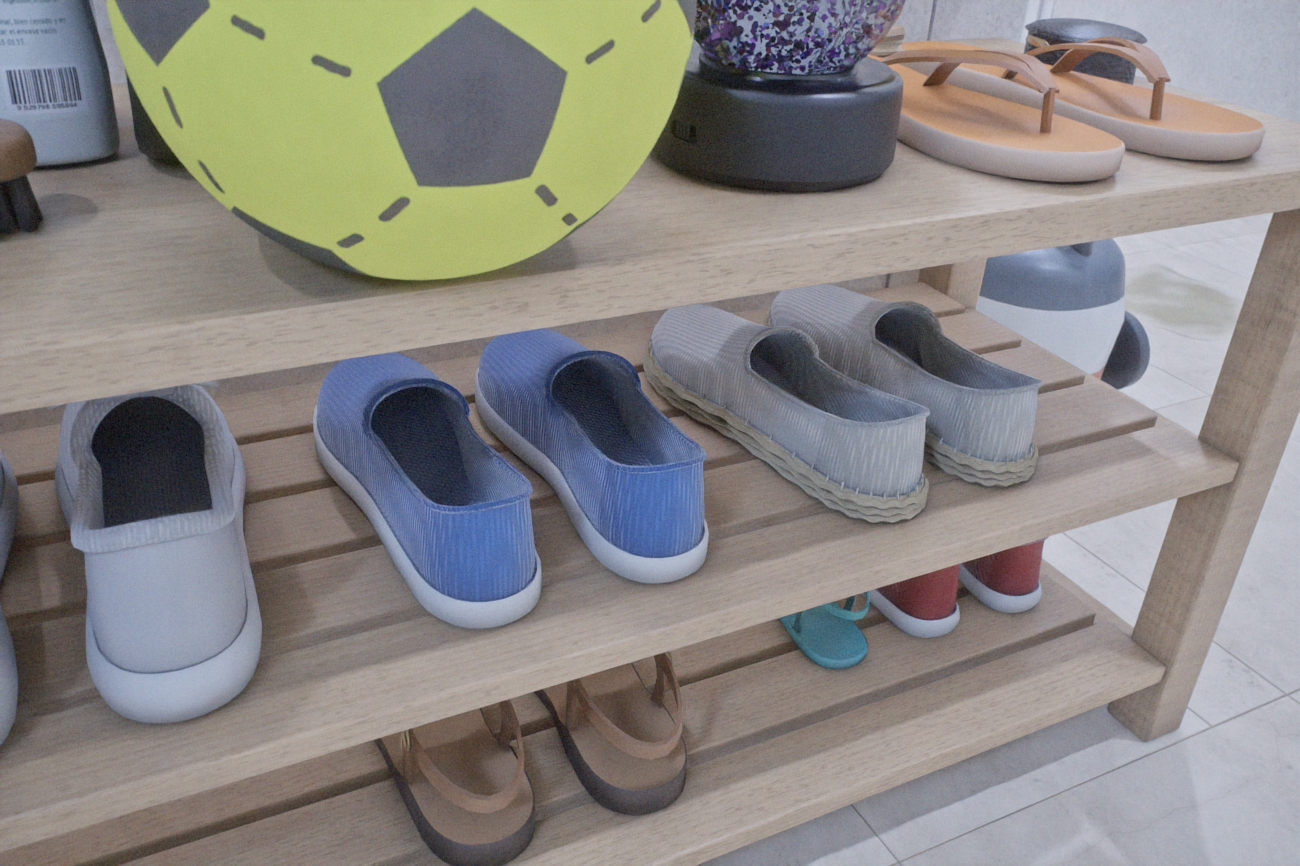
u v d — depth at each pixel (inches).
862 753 29.45
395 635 22.07
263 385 30.76
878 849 30.49
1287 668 37.89
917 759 29.37
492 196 13.90
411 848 26.14
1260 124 25.13
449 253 14.80
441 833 25.52
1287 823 32.04
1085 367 50.51
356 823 26.65
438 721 29.16
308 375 31.23
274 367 15.98
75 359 14.67
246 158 13.52
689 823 27.17
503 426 28.14
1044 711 31.18
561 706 29.82
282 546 24.37
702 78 20.83
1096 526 44.77
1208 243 75.06
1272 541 44.50
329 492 26.26
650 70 14.25
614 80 13.76
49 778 18.57
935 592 32.98
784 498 27.07
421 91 12.65
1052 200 21.74
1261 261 28.27
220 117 13.23
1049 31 30.22
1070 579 37.70
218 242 17.59
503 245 15.00
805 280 19.65
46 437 27.70
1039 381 27.51
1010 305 48.78
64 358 14.60
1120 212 22.57
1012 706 31.28
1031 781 32.90
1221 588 32.11
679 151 21.50
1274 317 28.23
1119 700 34.99
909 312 31.78
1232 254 73.42
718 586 23.96
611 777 27.29
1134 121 25.29
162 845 26.15
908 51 25.18
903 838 30.86
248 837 26.15
